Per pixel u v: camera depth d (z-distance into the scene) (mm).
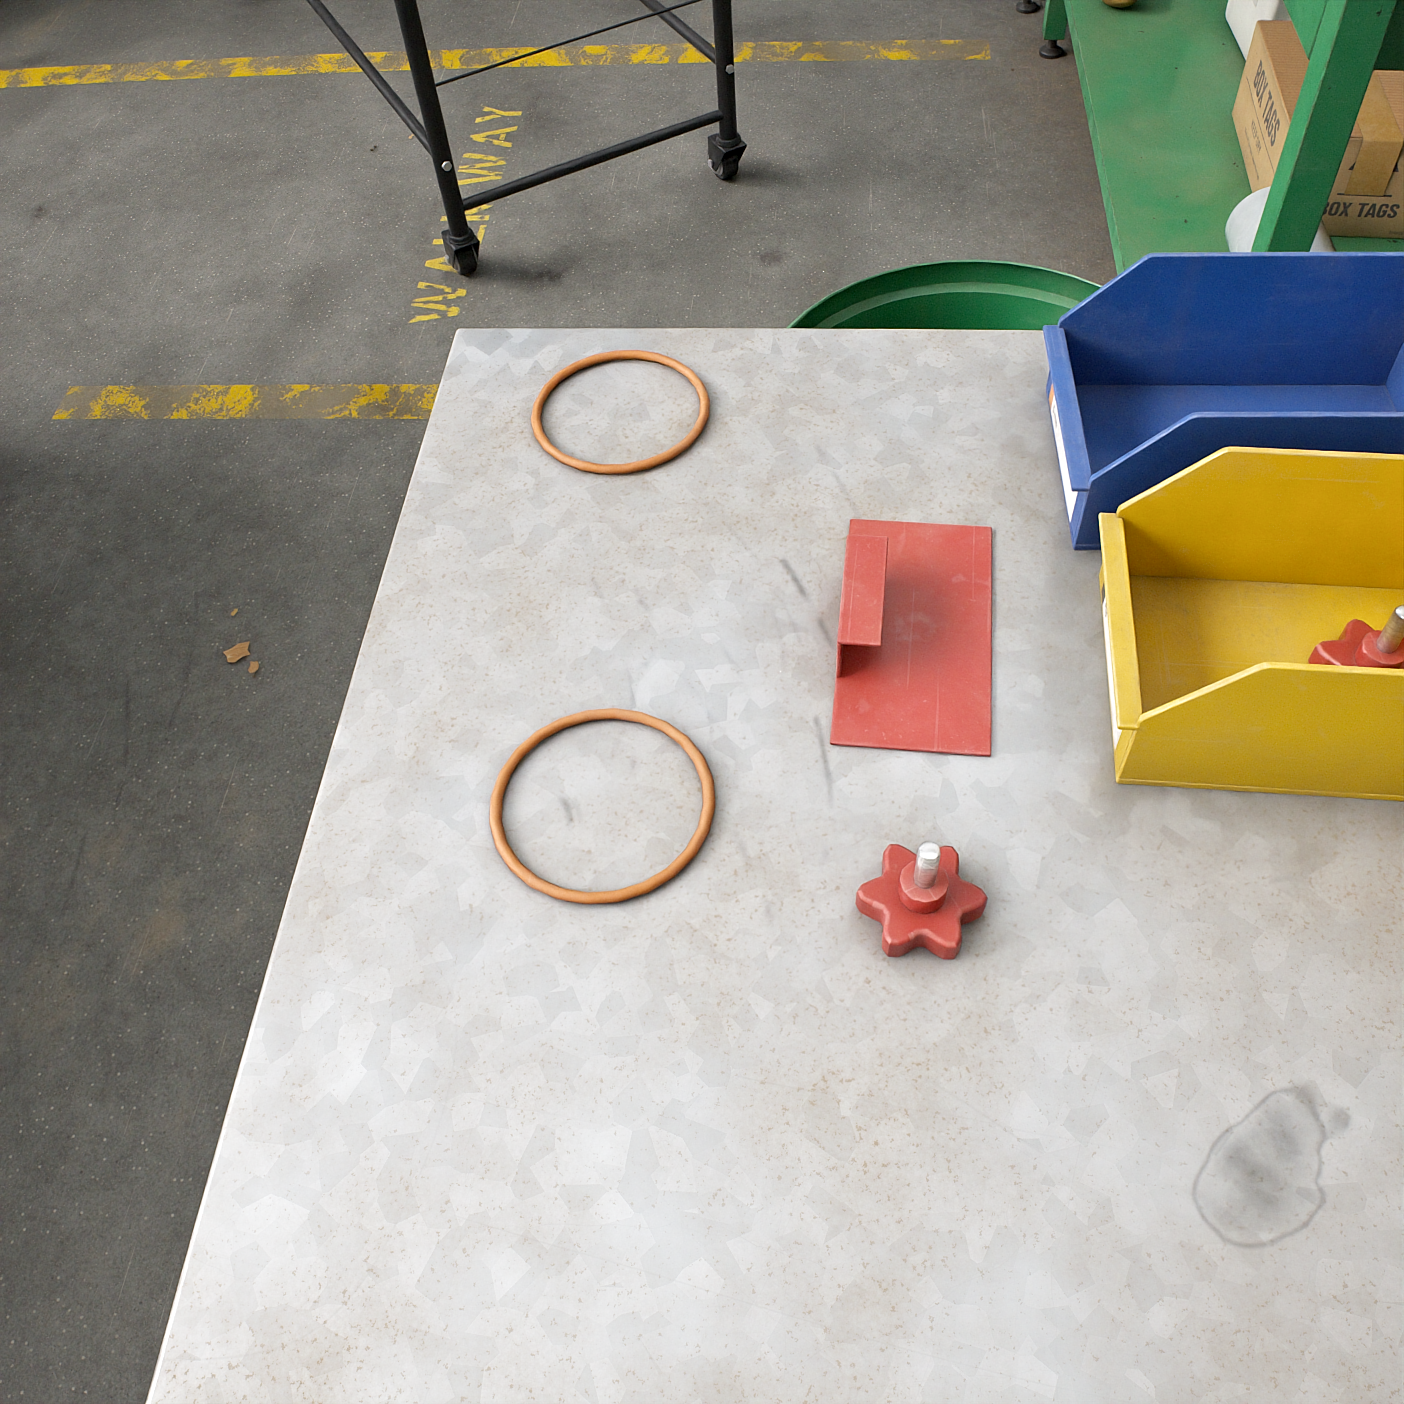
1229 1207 410
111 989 1355
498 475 629
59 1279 1181
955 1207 416
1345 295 584
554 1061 454
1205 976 457
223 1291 414
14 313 2077
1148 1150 423
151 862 1445
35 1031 1331
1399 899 469
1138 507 529
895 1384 387
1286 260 570
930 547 582
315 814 521
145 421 1893
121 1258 1190
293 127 2359
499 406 659
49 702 1590
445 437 648
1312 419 509
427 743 538
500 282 2034
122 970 1367
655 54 2430
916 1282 404
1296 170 1017
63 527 1772
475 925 487
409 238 2122
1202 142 1772
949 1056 446
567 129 2291
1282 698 450
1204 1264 401
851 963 469
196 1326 408
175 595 1683
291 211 2194
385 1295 411
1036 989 458
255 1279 416
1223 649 536
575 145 2257
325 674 1589
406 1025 465
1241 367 621
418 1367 397
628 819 510
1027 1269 404
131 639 1642
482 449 641
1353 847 483
